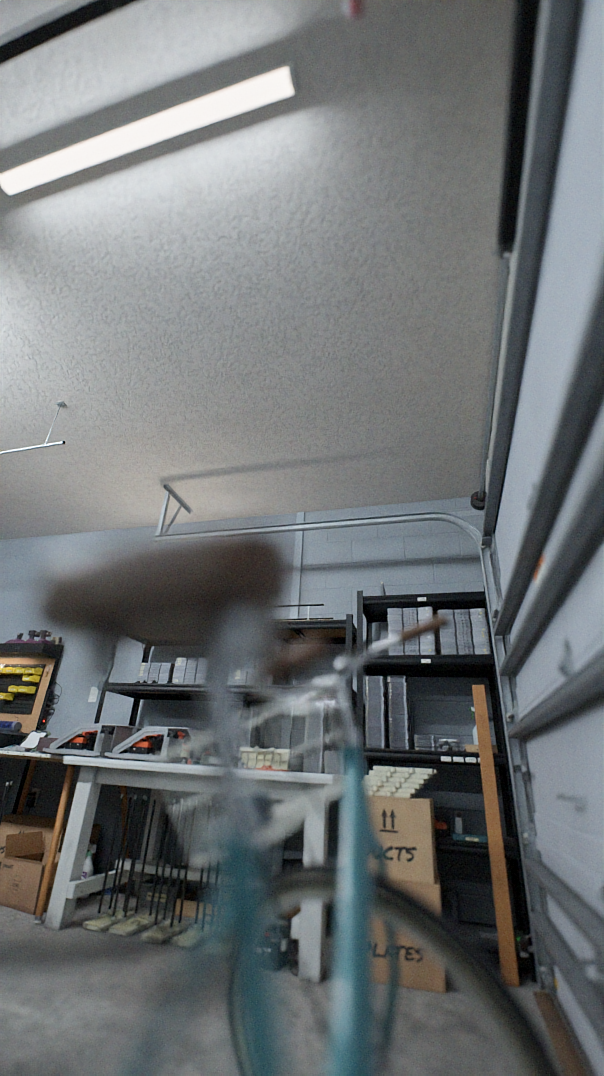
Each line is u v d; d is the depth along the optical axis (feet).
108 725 9.458
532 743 6.542
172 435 10.260
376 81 4.762
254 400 9.134
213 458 10.945
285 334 7.697
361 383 8.571
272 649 1.438
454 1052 4.586
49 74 4.839
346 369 8.293
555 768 5.234
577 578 3.911
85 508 13.519
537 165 3.513
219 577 0.884
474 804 8.793
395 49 4.530
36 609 0.984
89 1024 4.663
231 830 1.127
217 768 1.157
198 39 4.544
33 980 5.484
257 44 4.557
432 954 2.372
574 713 4.122
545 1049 2.078
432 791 9.082
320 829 6.782
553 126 3.284
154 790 10.148
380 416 9.331
